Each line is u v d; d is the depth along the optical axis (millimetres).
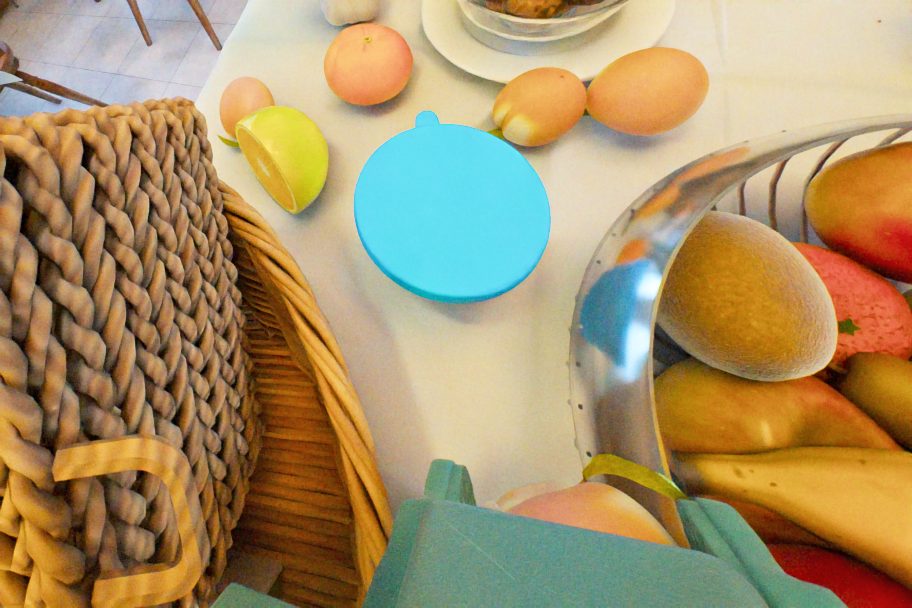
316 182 254
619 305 143
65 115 97
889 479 101
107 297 92
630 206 172
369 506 133
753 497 115
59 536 73
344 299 258
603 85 230
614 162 244
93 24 1944
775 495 111
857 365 135
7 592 75
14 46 2101
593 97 236
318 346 148
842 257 153
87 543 78
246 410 158
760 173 218
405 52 286
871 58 226
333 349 150
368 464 136
